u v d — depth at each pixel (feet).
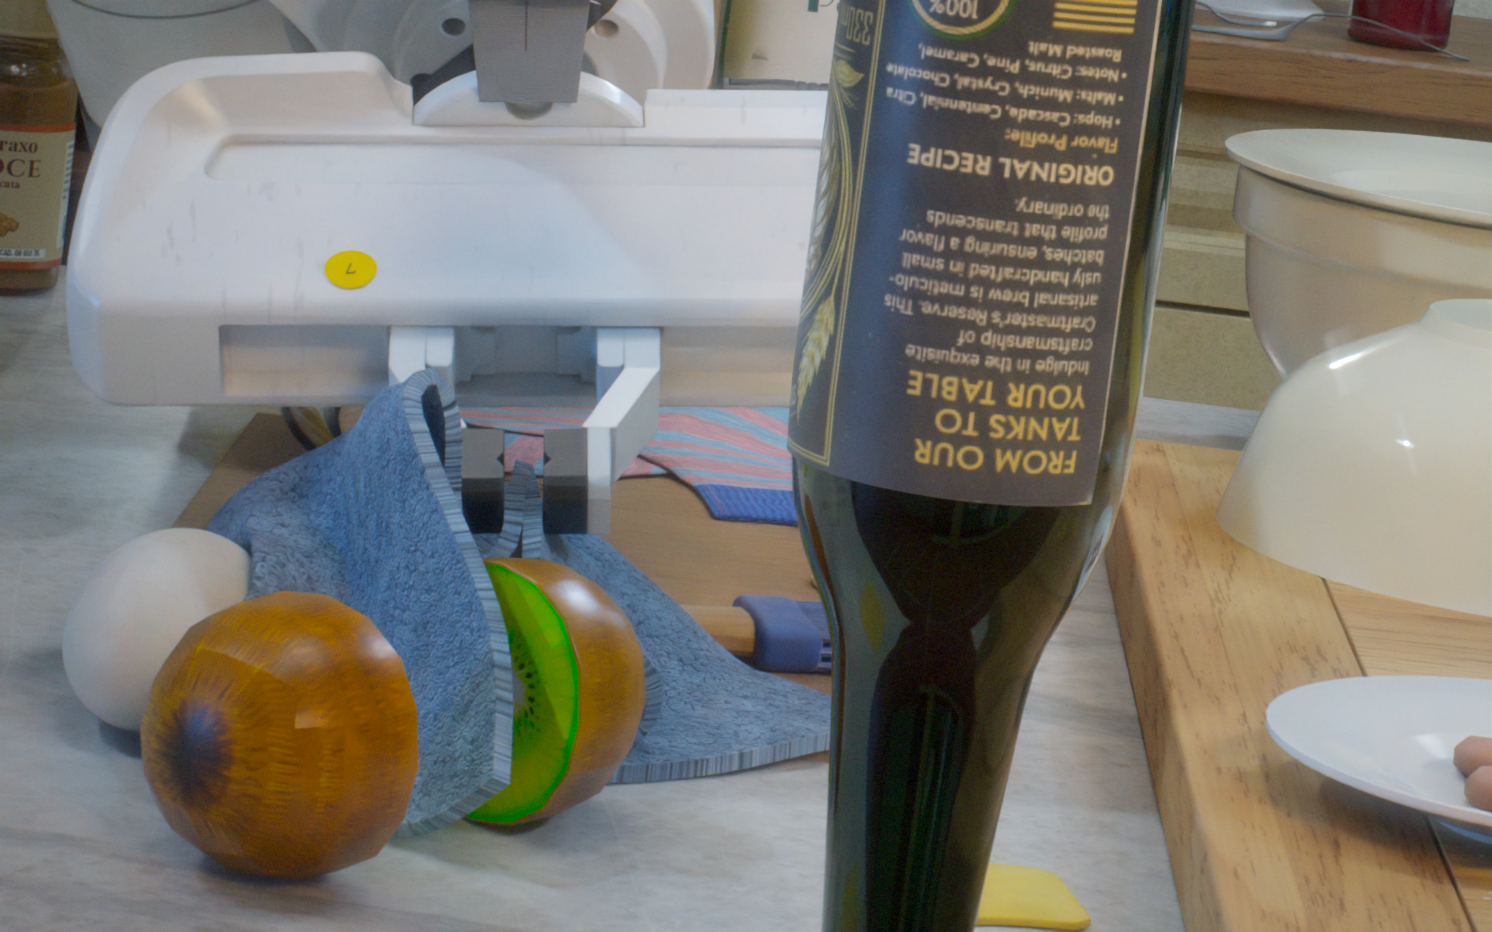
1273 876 2.846
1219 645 3.475
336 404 3.268
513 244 3.254
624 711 2.980
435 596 2.998
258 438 4.095
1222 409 4.983
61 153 4.719
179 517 3.738
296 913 2.766
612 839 3.013
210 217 3.249
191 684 2.769
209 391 3.247
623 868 2.949
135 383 3.235
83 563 3.592
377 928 2.757
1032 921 2.930
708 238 3.275
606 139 3.349
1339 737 3.069
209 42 3.671
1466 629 3.647
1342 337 4.455
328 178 3.301
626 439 3.199
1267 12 10.539
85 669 3.055
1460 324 3.888
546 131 3.346
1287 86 9.933
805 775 3.236
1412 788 3.029
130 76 3.716
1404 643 3.566
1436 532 3.734
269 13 3.668
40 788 2.960
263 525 3.174
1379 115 10.079
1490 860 2.951
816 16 4.603
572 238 3.264
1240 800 3.021
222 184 3.276
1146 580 3.677
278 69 3.325
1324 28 10.481
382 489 3.063
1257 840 2.927
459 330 3.238
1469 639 3.611
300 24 3.452
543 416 4.381
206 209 3.255
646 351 3.221
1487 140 10.093
